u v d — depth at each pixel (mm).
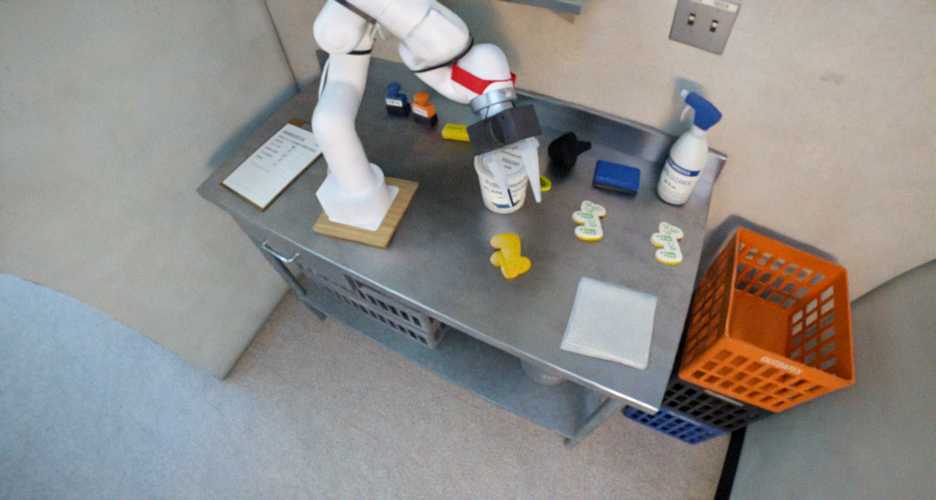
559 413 1292
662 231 847
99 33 806
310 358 1680
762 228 964
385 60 1147
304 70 1368
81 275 941
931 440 648
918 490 640
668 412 1244
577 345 720
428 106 1042
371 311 1531
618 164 933
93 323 1813
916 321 748
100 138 877
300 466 1423
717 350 822
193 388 1605
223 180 1030
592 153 1000
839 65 595
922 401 680
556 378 1221
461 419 1517
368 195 839
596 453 1412
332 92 710
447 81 650
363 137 1083
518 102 1039
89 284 967
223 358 1588
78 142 840
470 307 783
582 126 1001
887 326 810
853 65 585
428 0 526
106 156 904
